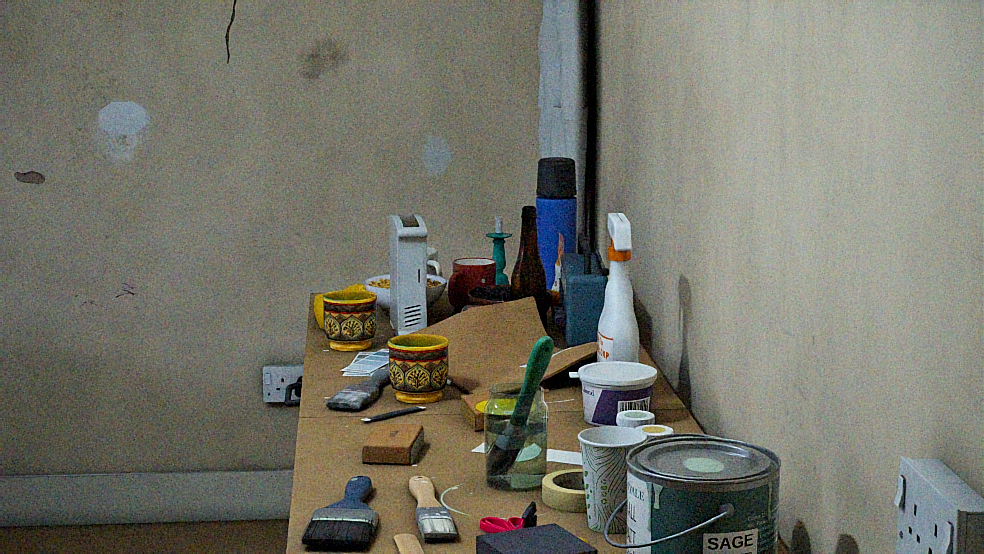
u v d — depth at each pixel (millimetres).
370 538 2041
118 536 4329
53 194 4268
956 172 1506
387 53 4271
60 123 4237
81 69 4217
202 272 4335
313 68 4262
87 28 4200
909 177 1632
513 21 4281
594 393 2497
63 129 4241
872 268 1752
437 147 4325
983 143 1440
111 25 4203
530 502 2178
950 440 1532
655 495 1765
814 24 1954
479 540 1784
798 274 2042
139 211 4293
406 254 2998
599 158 3643
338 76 4271
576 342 2941
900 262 1663
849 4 1817
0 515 4391
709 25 2519
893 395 1691
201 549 4239
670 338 2867
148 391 4381
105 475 4397
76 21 4195
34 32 4191
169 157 4275
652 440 2030
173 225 4307
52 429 4379
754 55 2244
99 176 4269
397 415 2561
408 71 4283
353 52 4263
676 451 1866
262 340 4380
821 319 1945
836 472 1895
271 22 4233
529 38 4293
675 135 2794
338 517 2061
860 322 1796
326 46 4255
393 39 4265
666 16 2855
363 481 2199
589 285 2923
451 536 2038
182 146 4272
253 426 4420
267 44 4243
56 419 4375
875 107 1733
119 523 4421
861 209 1786
